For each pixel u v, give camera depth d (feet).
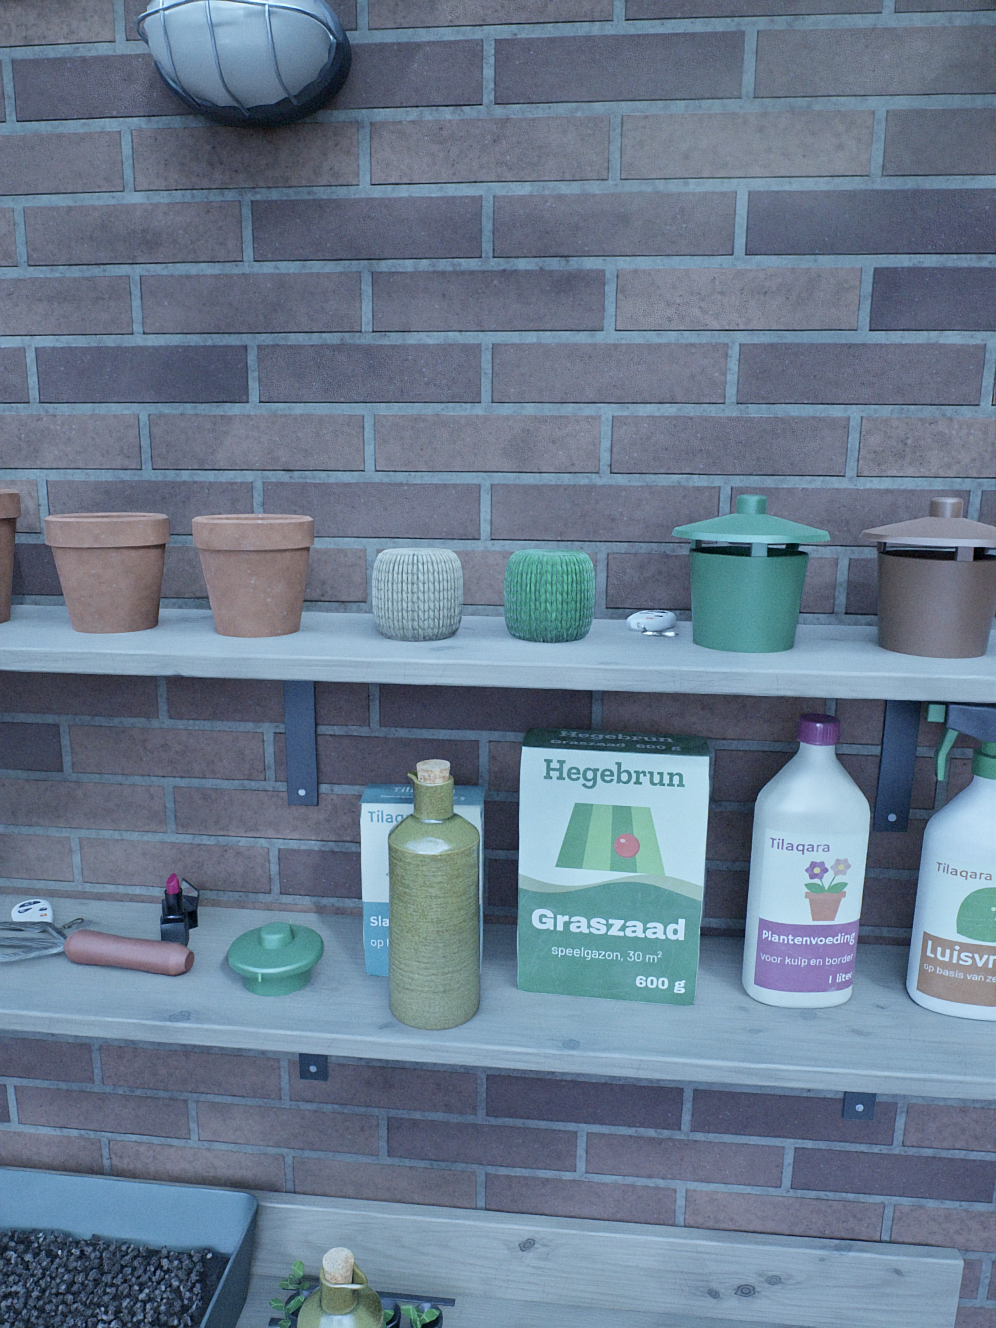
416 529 2.875
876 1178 3.187
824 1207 3.232
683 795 2.511
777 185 2.569
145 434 2.899
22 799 3.213
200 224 2.749
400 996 2.530
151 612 2.620
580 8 2.526
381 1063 3.289
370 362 2.783
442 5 2.559
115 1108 3.448
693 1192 3.272
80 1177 3.399
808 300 2.624
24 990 2.687
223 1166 3.453
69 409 2.907
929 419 2.657
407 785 2.812
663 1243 3.238
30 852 3.254
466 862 2.457
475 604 2.906
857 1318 3.224
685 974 2.619
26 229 2.803
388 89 2.619
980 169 2.509
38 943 2.860
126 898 3.254
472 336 2.738
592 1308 3.325
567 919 2.636
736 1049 2.448
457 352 2.752
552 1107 3.256
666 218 2.617
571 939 2.647
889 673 2.146
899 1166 3.169
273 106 2.561
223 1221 3.353
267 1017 2.572
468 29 2.565
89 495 2.959
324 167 2.680
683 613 2.846
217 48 2.362
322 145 2.668
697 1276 3.253
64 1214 3.416
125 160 2.731
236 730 3.077
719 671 2.181
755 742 2.908
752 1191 3.247
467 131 2.621
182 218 2.750
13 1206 3.435
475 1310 3.314
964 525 2.277
